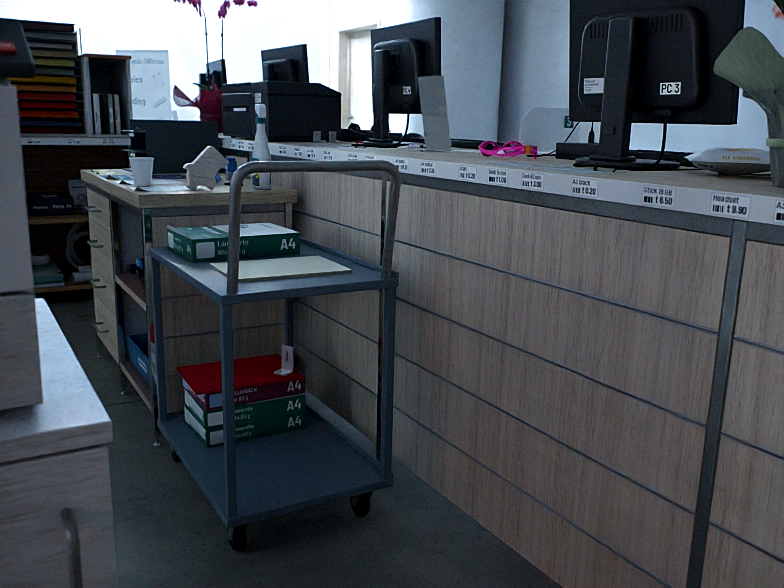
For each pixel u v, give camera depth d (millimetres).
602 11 1737
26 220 641
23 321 656
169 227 2063
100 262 2948
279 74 3358
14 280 646
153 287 2145
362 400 2242
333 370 2399
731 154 1386
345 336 2300
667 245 1229
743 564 1163
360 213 2139
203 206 2300
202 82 4191
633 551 1359
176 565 1759
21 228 640
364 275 1822
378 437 2171
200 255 1940
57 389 754
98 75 4435
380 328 2098
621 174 1421
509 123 6858
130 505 2023
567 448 1484
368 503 1962
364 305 2172
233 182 1513
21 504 659
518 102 6725
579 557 1484
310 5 9815
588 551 1460
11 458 644
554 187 1420
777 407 1089
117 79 4253
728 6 1486
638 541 1346
